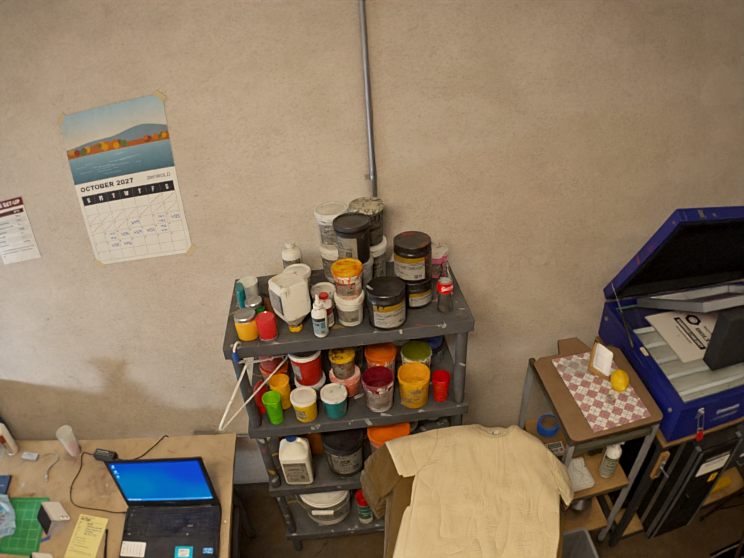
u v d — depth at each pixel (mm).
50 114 1547
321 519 2265
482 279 2161
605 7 1575
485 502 1563
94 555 1528
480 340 2338
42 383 2192
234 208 1864
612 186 1989
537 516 1494
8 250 1797
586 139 1866
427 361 1940
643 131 1864
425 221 1987
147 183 1759
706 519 2194
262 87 1638
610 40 1649
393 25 1574
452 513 1544
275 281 1584
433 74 1682
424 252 1634
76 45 1434
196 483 1680
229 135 1714
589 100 1778
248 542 2389
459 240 2049
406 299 1719
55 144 1612
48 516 1596
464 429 1825
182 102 1623
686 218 1564
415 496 1613
